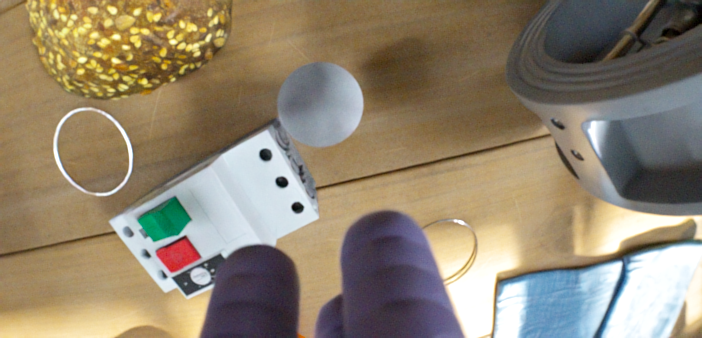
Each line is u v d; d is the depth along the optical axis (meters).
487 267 0.216
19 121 0.157
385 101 0.176
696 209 0.085
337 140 0.113
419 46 0.168
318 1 0.157
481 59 0.173
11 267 0.184
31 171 0.167
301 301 0.209
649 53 0.078
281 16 0.158
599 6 0.142
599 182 0.117
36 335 0.203
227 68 0.163
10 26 0.141
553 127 0.117
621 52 0.103
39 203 0.173
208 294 0.202
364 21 0.162
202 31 0.134
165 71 0.140
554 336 0.243
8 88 0.151
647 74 0.075
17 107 0.155
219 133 0.172
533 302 0.226
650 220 0.224
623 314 0.240
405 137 0.183
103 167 0.171
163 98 0.164
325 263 0.202
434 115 0.180
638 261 0.220
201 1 0.129
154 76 0.140
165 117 0.167
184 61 0.141
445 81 0.175
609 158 0.106
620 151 0.105
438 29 0.166
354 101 0.109
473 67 0.174
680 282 0.238
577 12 0.146
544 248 0.217
